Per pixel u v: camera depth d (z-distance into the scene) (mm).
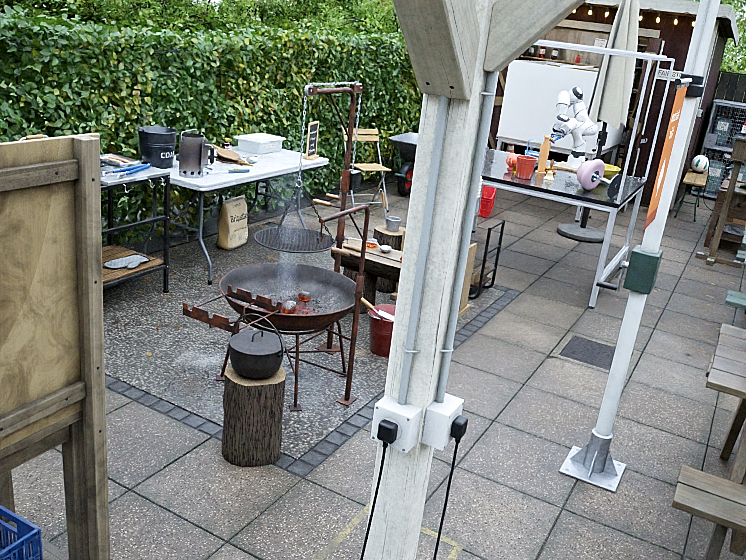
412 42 1153
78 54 4493
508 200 8533
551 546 2816
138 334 4166
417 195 1334
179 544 2605
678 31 8366
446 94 1232
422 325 1400
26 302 1733
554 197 5302
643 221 8295
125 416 3349
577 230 7243
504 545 2794
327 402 3680
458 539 2799
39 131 4466
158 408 3449
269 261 5595
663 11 8236
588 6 8781
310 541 2699
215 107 5844
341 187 3917
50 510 2691
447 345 1429
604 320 5189
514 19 1190
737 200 6780
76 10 17693
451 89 1214
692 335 5098
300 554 2627
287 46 6402
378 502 1570
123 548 2552
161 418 3369
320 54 6823
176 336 4196
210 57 5507
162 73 5264
